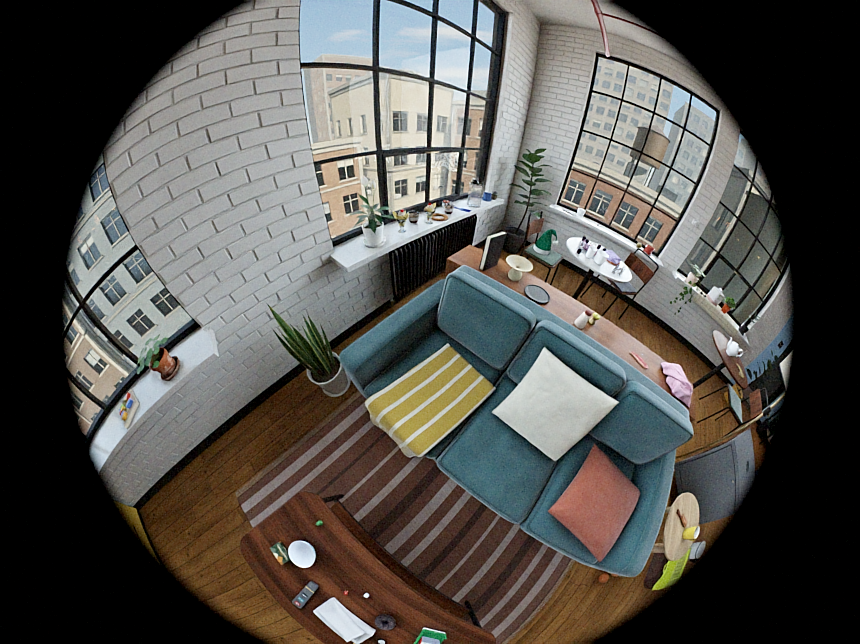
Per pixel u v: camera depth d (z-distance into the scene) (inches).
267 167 25.31
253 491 32.87
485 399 38.85
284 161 26.91
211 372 33.42
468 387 40.32
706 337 56.91
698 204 39.38
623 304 88.41
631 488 20.73
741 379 23.07
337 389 52.00
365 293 64.31
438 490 39.56
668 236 59.20
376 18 17.01
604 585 15.71
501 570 25.63
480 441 33.86
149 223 13.62
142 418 15.07
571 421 26.84
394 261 63.43
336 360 51.70
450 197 74.25
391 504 36.82
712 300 46.93
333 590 14.54
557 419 27.98
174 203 15.93
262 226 30.67
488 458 31.58
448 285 41.92
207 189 19.38
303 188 32.76
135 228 11.73
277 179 27.97
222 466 34.73
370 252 47.40
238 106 15.16
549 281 95.87
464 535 32.22
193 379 29.82
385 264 64.22
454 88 42.93
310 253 42.31
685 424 18.04
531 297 43.03
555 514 21.80
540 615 14.69
